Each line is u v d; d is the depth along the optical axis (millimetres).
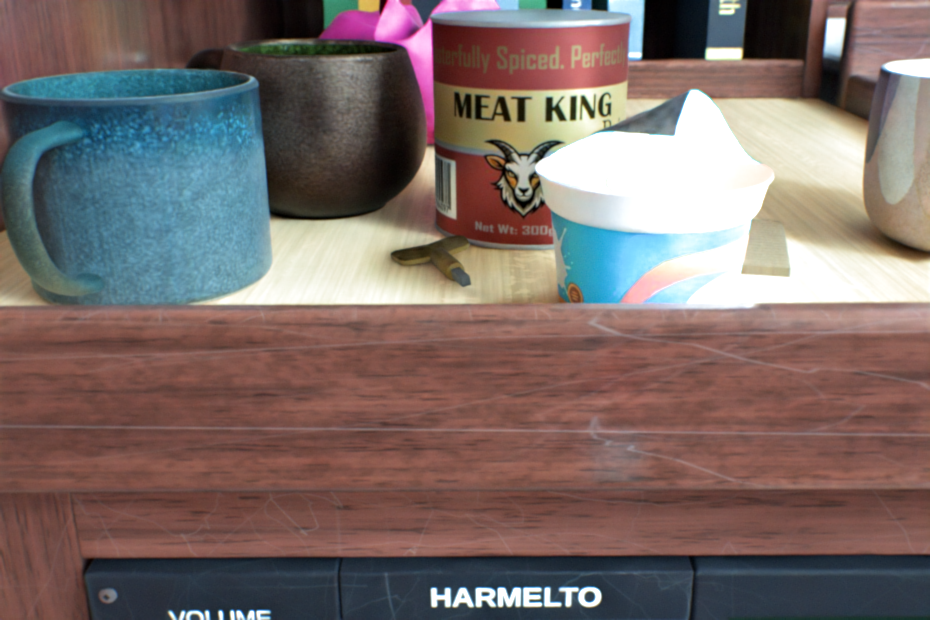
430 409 288
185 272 364
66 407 287
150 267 358
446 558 332
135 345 281
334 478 296
